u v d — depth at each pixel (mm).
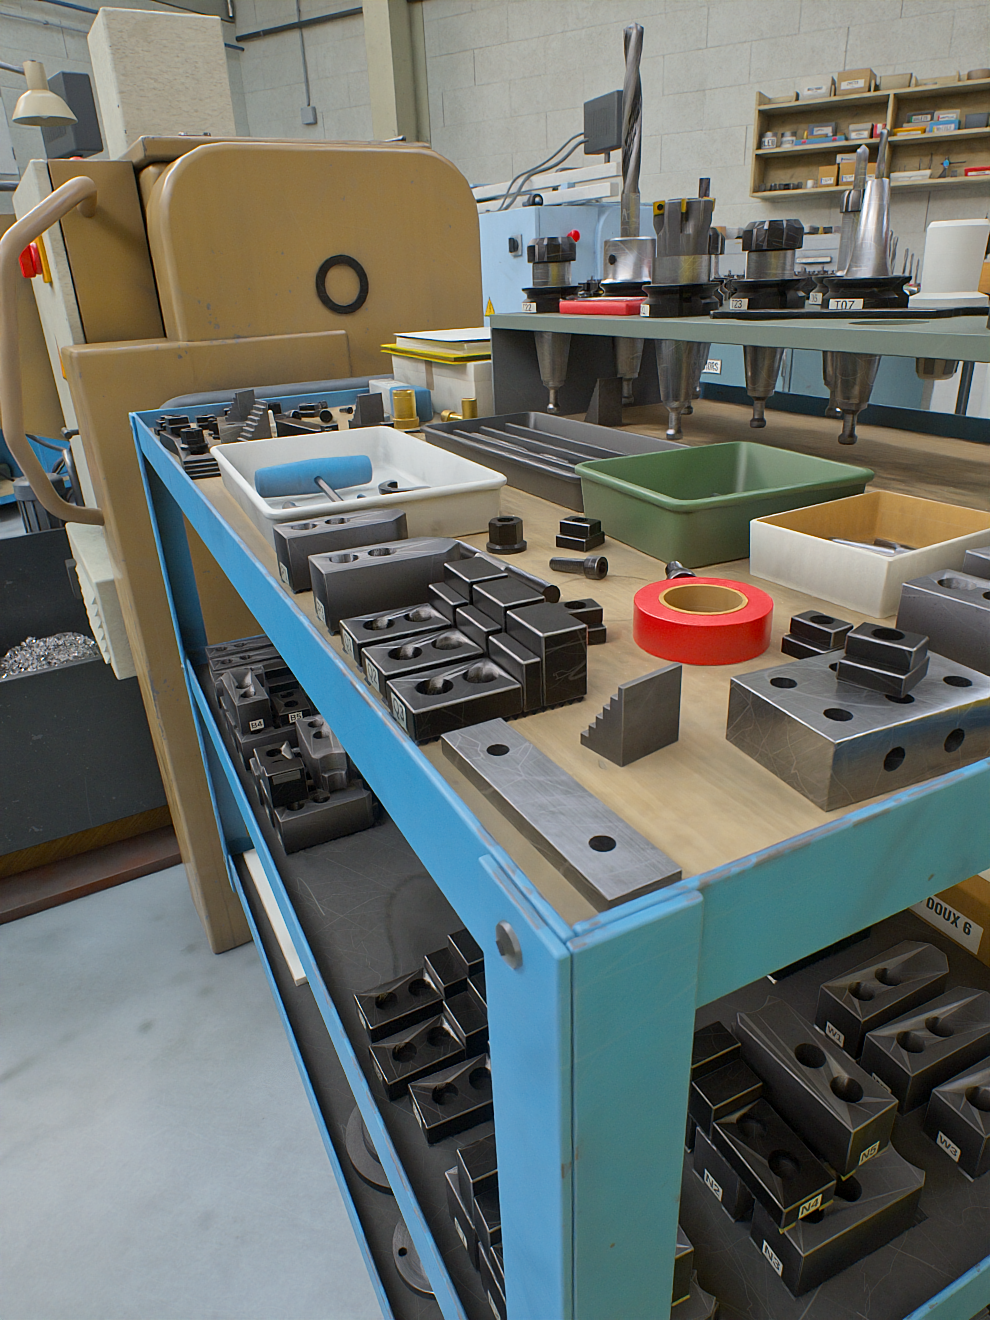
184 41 1370
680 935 196
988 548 375
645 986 197
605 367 979
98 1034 1355
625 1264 240
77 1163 1152
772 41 4540
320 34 5734
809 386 2068
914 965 572
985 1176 475
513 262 3149
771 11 4490
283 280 1181
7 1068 1301
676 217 651
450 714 303
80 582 1595
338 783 799
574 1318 239
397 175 1210
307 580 457
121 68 1341
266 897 1200
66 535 2503
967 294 661
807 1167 430
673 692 287
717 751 290
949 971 614
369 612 404
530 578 430
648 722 284
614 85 4996
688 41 4727
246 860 1281
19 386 1077
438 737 306
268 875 762
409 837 283
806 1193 418
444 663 336
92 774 1668
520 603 342
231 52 6021
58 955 1522
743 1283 431
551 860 238
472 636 352
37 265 1261
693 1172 487
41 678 1558
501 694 310
